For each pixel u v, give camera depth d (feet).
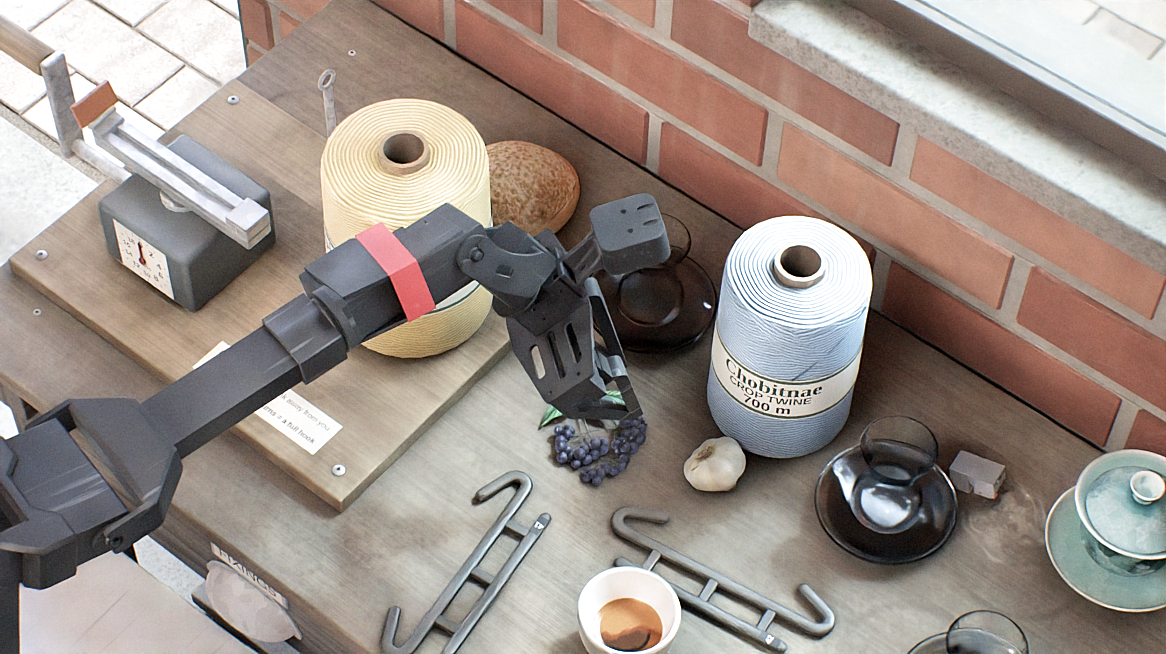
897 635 5.501
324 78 5.979
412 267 4.849
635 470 5.775
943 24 5.470
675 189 6.442
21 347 5.976
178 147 6.032
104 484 4.626
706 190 6.319
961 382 5.959
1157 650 5.488
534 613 5.520
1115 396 5.734
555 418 5.868
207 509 5.683
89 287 6.025
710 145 6.192
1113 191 5.289
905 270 5.969
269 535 5.641
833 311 5.351
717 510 5.707
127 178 5.969
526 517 5.685
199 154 6.019
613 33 6.137
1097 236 5.320
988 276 5.750
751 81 5.879
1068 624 5.527
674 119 6.225
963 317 5.933
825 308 5.356
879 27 5.597
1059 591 5.582
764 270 5.422
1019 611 5.547
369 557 5.608
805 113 5.817
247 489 5.721
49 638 5.977
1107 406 5.777
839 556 5.632
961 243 5.736
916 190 5.732
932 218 5.748
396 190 5.476
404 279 4.854
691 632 5.496
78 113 5.889
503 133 6.458
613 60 6.218
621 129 6.407
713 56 5.916
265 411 5.793
